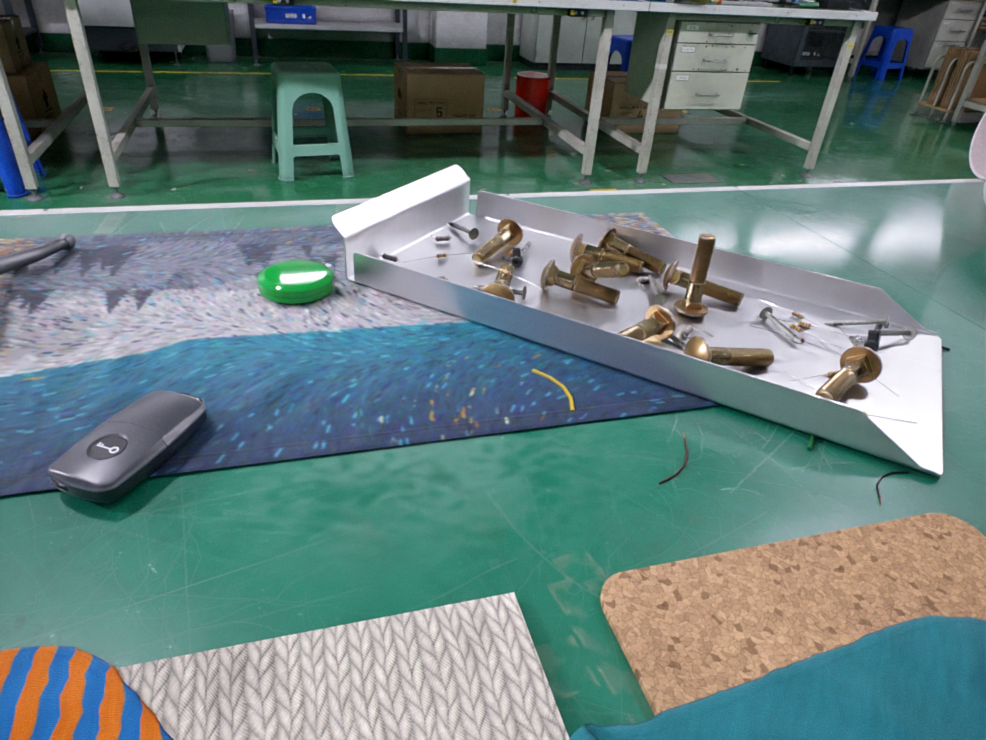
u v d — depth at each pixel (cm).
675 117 395.5
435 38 585.9
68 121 319.4
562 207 64.0
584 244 51.4
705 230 61.1
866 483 33.0
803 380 40.1
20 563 26.1
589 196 67.2
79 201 274.0
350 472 31.5
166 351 38.9
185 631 24.1
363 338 41.4
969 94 495.2
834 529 30.3
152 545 27.2
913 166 399.5
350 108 438.0
